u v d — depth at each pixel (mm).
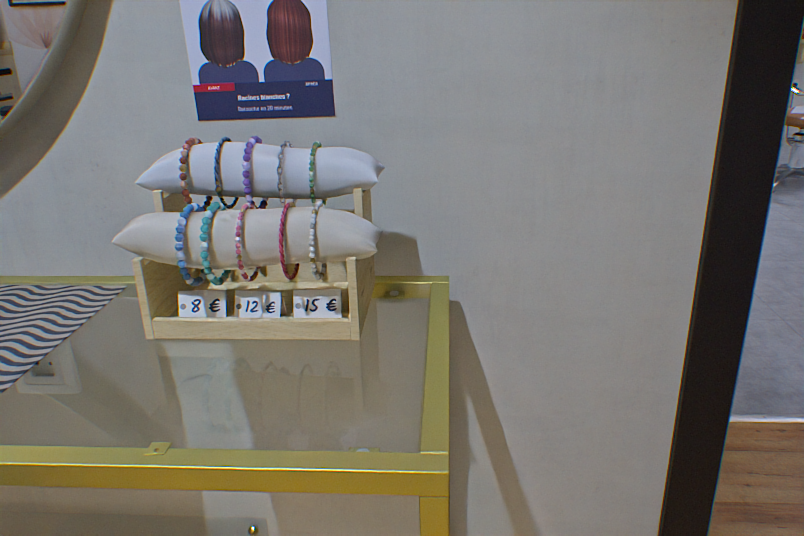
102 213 747
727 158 665
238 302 615
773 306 2457
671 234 713
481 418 816
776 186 3900
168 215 587
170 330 596
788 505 1484
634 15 634
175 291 646
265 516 898
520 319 762
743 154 662
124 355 816
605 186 698
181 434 856
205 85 685
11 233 764
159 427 854
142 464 430
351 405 822
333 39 660
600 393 792
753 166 666
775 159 662
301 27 657
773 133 653
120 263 769
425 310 766
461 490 860
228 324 590
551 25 642
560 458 831
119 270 773
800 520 1441
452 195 712
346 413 827
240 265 567
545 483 847
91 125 710
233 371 815
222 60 674
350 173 602
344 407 824
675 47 642
